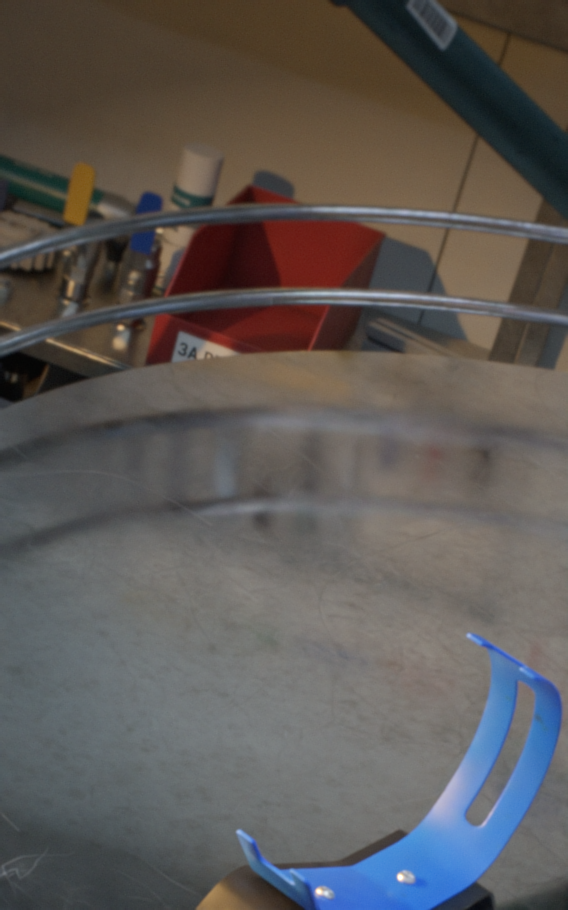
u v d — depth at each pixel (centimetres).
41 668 100.7
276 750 100.0
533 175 95.3
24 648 101.8
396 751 102.4
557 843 99.5
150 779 95.7
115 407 124.7
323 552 116.7
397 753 102.3
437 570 118.2
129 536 112.9
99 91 322.3
